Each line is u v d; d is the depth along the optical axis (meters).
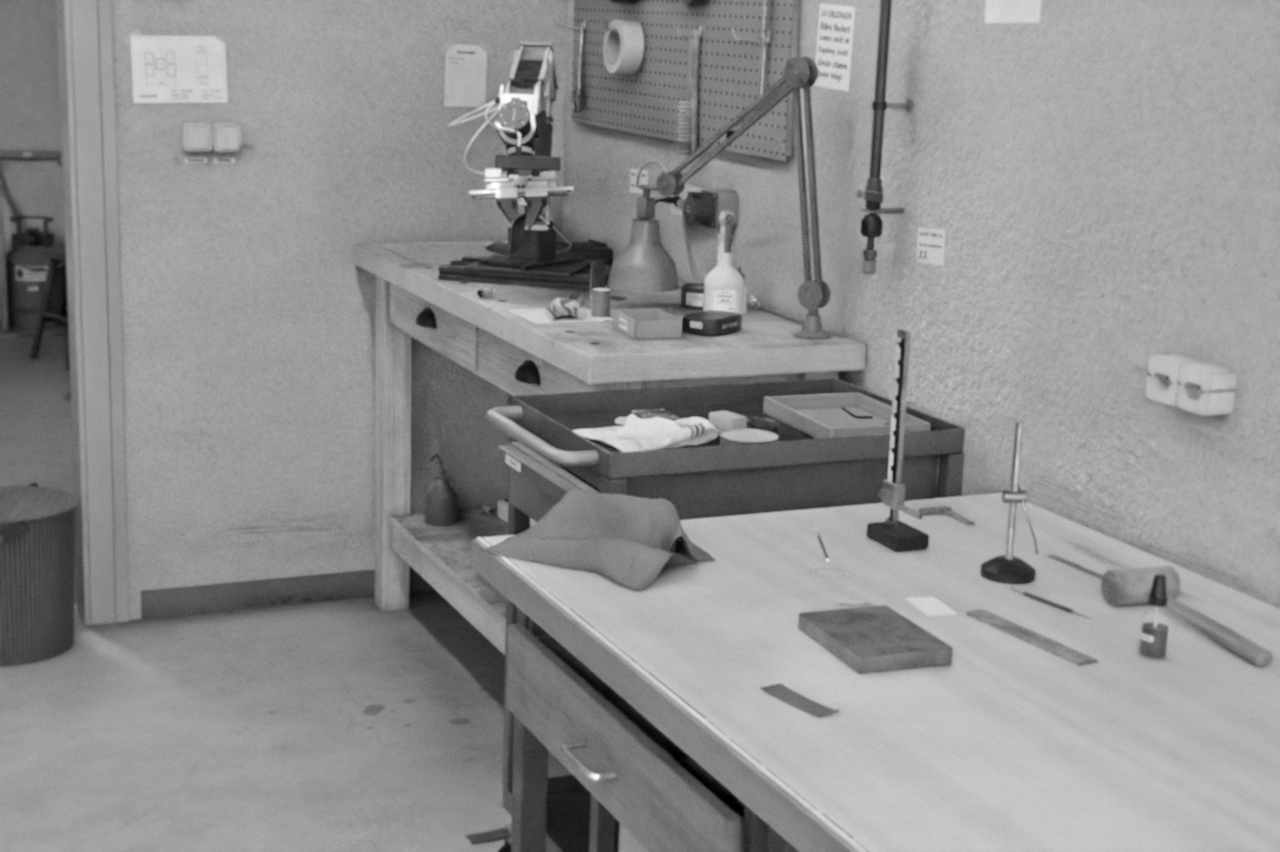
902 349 2.586
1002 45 2.987
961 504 2.860
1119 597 2.371
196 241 4.391
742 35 3.746
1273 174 2.460
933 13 3.161
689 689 2.045
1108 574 2.389
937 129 3.169
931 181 3.194
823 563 2.529
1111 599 2.385
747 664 2.129
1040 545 2.653
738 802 2.237
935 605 2.364
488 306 3.669
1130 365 2.743
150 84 4.272
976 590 2.435
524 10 4.594
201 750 3.763
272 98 4.392
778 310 3.721
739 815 2.149
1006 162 2.994
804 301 3.441
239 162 4.393
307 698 4.055
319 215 4.495
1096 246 2.799
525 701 2.488
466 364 3.971
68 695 4.031
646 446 2.863
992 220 3.037
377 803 3.543
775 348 3.337
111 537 4.447
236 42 4.332
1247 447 2.531
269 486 4.588
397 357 4.513
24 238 8.328
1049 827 1.733
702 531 2.662
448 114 4.571
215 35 4.306
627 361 3.224
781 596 2.380
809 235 3.590
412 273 4.096
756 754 1.874
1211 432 2.594
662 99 4.108
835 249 3.503
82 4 4.170
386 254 4.350
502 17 4.575
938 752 1.897
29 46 8.253
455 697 4.089
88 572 4.442
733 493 2.854
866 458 2.903
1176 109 2.623
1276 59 2.445
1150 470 2.715
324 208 4.497
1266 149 2.469
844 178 3.458
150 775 3.637
